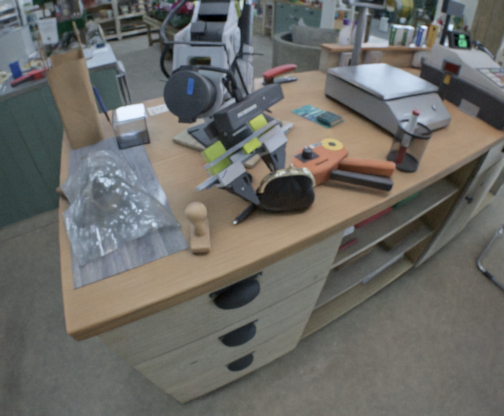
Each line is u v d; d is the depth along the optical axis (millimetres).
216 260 428
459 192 1006
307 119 769
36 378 983
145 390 1013
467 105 884
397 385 1006
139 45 5486
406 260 1374
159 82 3571
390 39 1133
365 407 953
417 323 1214
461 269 1428
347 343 1172
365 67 849
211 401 996
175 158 626
